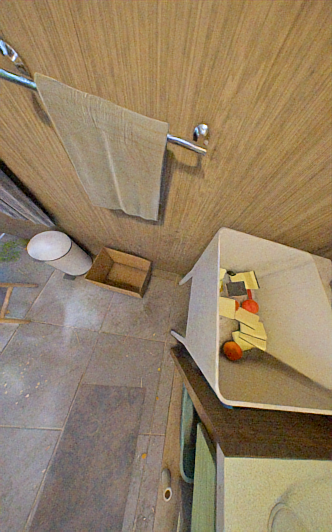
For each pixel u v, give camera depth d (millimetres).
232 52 201
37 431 711
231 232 473
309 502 227
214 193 423
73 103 235
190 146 268
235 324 645
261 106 245
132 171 333
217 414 354
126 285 1125
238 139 293
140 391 868
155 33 198
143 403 850
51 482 654
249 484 219
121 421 793
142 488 714
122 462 730
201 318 433
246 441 285
